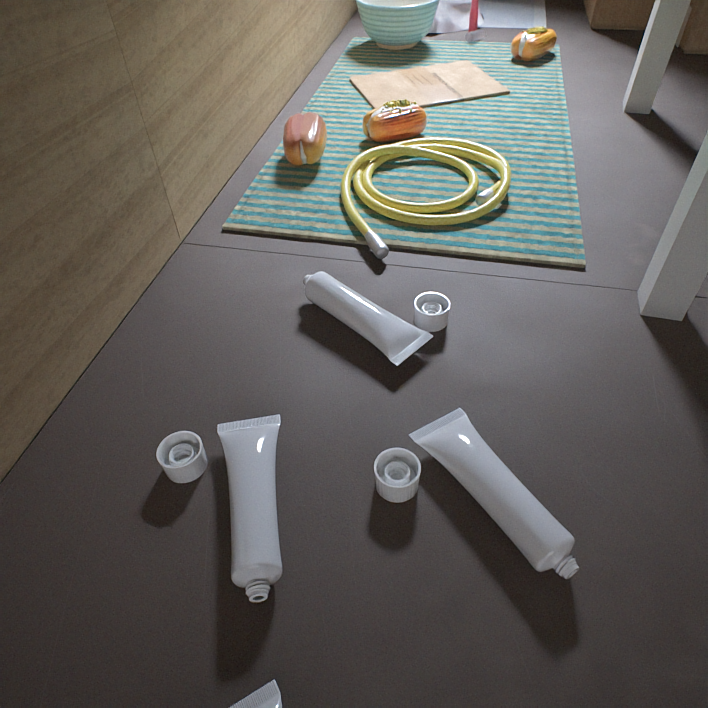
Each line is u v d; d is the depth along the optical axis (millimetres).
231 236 597
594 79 873
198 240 593
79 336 451
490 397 430
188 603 328
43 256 401
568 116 781
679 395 426
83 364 460
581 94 834
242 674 301
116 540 357
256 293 528
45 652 311
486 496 346
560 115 773
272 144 748
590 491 371
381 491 367
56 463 400
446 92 832
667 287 465
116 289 491
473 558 342
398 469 378
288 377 451
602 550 343
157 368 463
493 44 991
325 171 681
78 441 413
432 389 438
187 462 380
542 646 306
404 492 360
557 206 610
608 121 766
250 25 685
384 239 576
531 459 390
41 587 337
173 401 437
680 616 314
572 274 533
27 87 367
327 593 329
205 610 325
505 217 598
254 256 570
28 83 367
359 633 313
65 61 397
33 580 340
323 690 294
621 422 410
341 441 405
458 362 457
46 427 423
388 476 367
